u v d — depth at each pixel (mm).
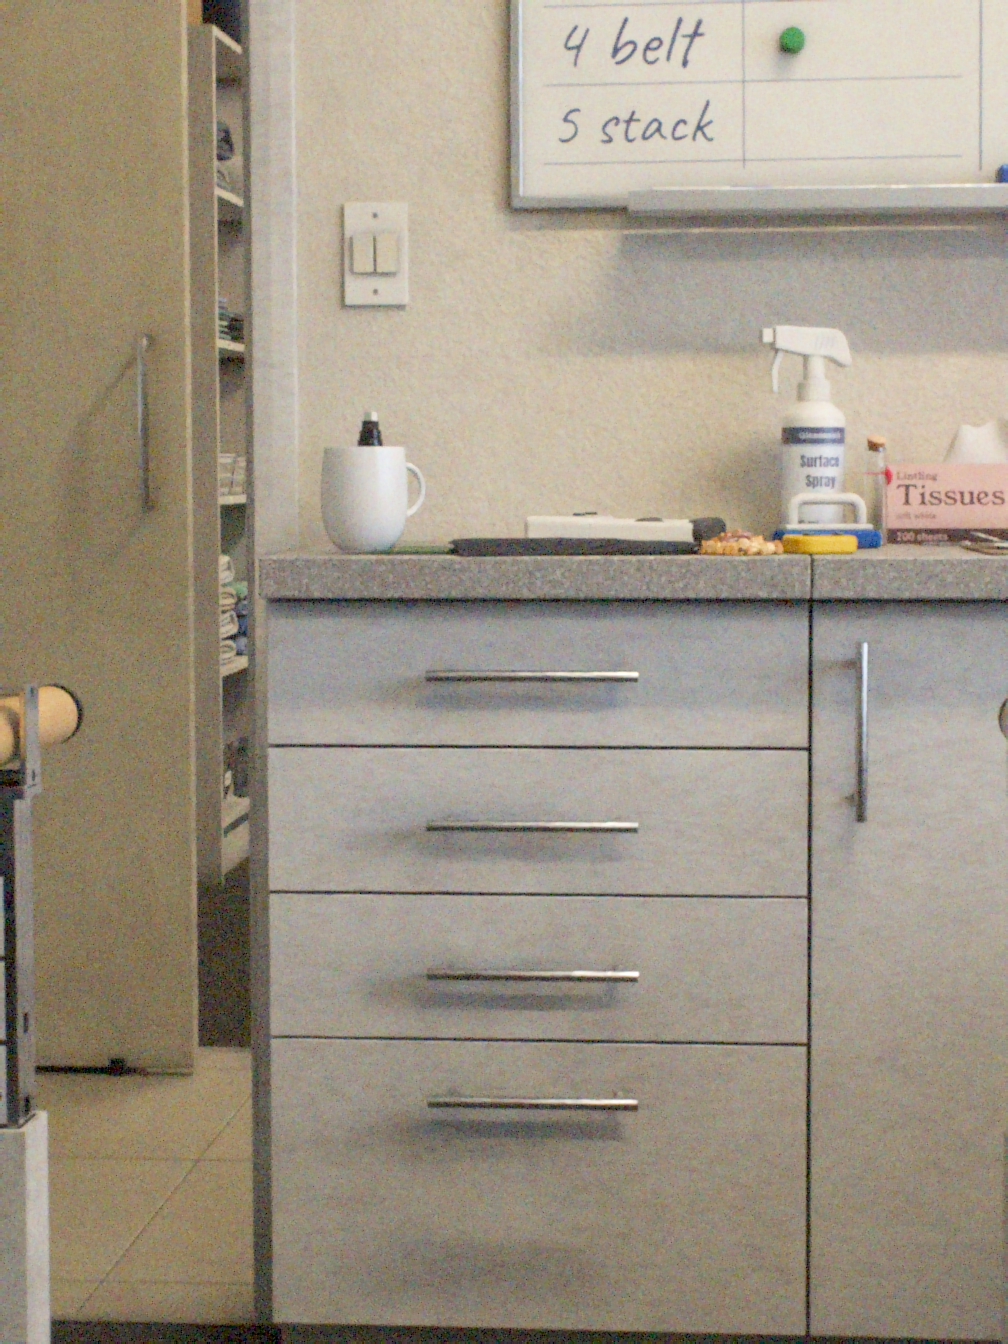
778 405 3165
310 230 3197
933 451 3154
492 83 3167
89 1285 3448
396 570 2693
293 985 2762
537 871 2732
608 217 3166
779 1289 2741
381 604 2727
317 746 2758
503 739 2726
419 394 3200
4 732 1651
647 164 3145
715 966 2724
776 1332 2745
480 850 2736
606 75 3142
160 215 4514
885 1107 2719
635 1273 2753
